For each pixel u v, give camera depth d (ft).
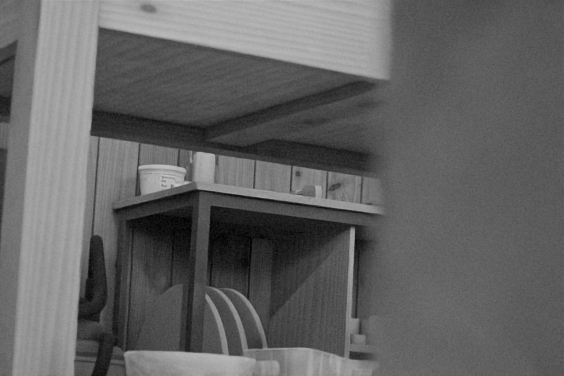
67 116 5.460
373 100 6.802
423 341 0.852
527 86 0.825
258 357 7.532
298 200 11.798
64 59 5.478
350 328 12.652
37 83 5.415
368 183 14.044
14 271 5.350
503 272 0.819
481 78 0.849
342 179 13.908
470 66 0.856
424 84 0.879
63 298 5.376
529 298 0.804
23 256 5.317
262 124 7.454
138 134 7.764
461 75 0.860
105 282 11.685
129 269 12.743
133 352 7.038
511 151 0.827
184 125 7.909
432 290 0.852
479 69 0.851
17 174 5.442
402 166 0.882
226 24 5.909
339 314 12.169
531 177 0.815
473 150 0.846
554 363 0.786
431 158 0.867
